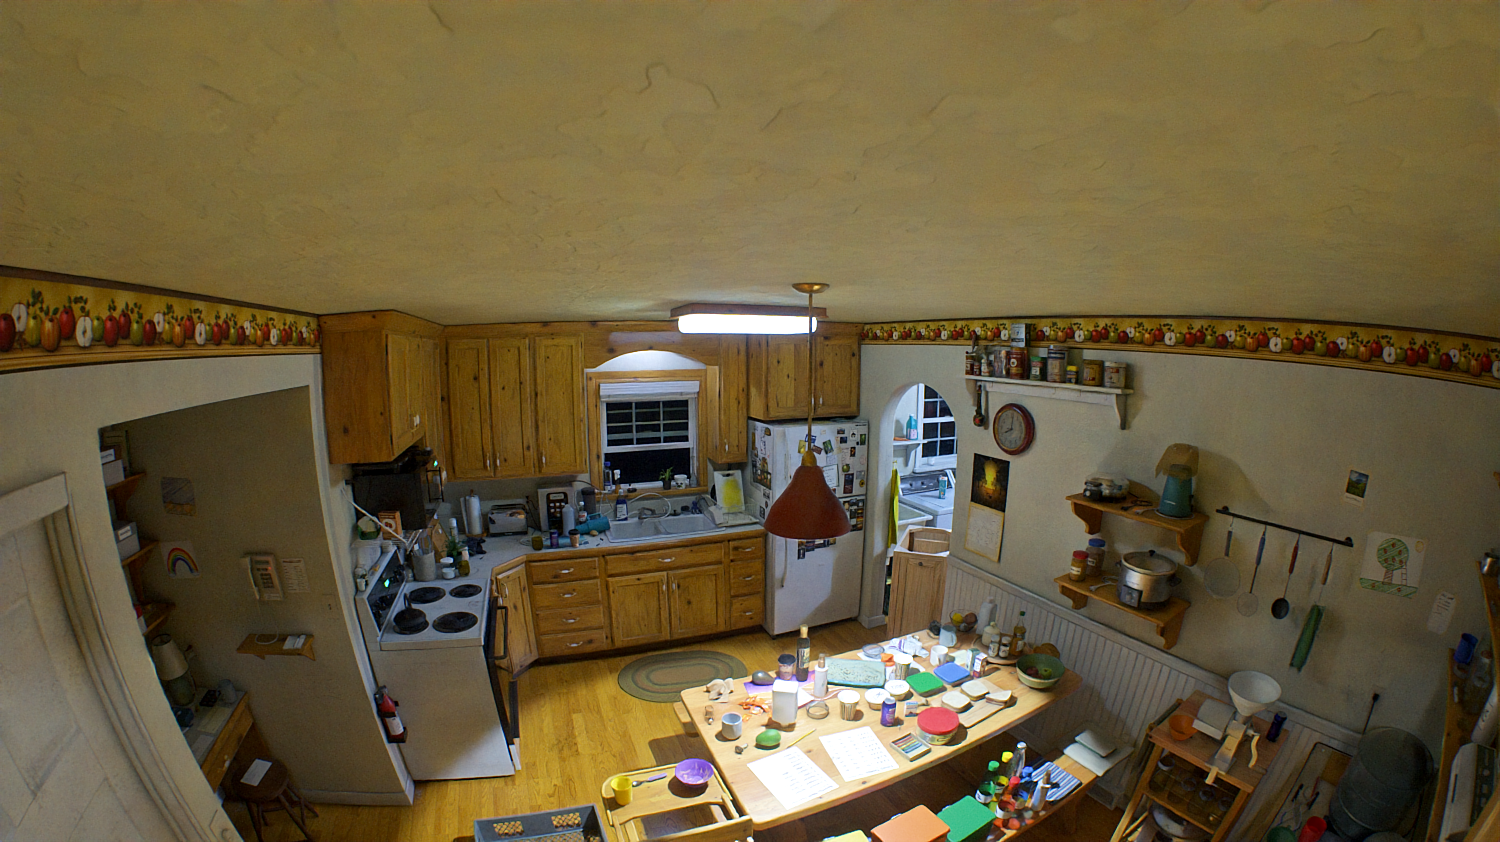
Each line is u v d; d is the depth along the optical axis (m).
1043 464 2.684
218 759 1.220
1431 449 0.829
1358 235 0.417
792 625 4.174
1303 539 1.356
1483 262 0.240
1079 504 2.229
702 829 1.247
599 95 0.389
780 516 1.796
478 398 3.485
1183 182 0.466
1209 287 1.107
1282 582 1.428
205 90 0.203
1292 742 1.219
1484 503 0.578
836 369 4.185
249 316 1.215
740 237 1.012
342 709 1.885
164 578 1.454
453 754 2.277
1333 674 1.125
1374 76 0.137
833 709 2.147
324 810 1.772
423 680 2.196
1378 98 0.154
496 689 2.352
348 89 0.289
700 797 1.617
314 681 1.823
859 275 1.520
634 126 0.462
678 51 0.327
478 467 3.537
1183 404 1.903
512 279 1.448
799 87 0.388
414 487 2.348
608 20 0.278
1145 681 2.007
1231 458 1.688
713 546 3.965
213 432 1.561
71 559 0.396
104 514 0.515
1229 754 1.212
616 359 4.145
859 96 0.399
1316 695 1.177
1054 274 1.257
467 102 0.364
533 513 4.014
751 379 4.175
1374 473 1.071
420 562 2.833
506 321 3.331
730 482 4.425
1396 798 0.453
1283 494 1.455
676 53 0.329
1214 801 1.296
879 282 1.663
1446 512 0.749
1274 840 0.778
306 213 0.555
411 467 2.455
